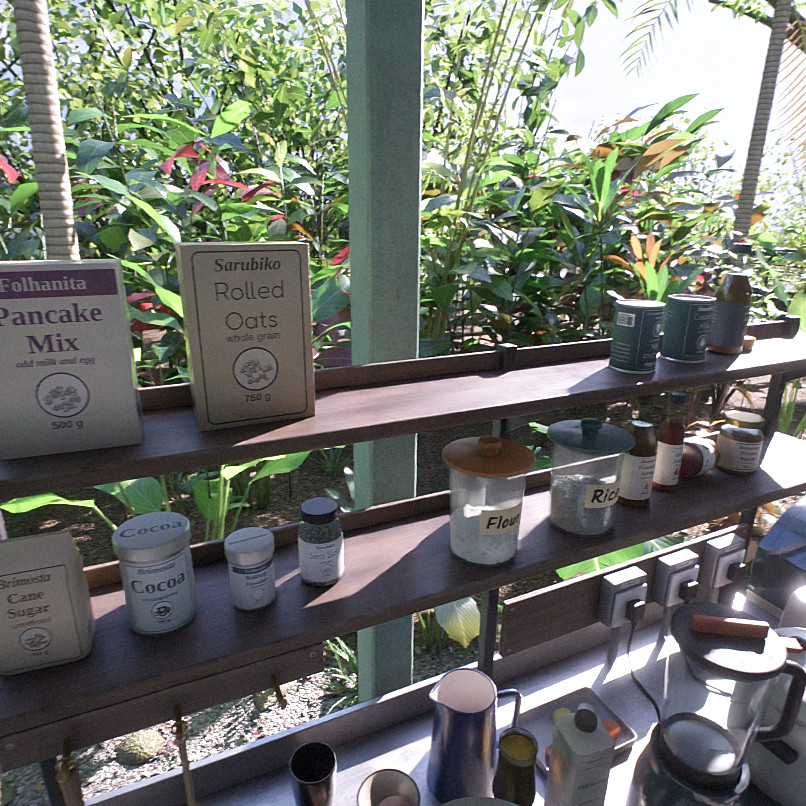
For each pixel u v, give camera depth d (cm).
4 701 57.9
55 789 80.4
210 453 61.1
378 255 86.0
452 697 99.5
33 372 56.3
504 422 96.0
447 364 89.5
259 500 397.4
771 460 118.2
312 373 69.6
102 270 55.9
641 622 135.1
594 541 88.2
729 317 102.8
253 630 68.6
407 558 83.5
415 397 78.9
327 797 89.4
